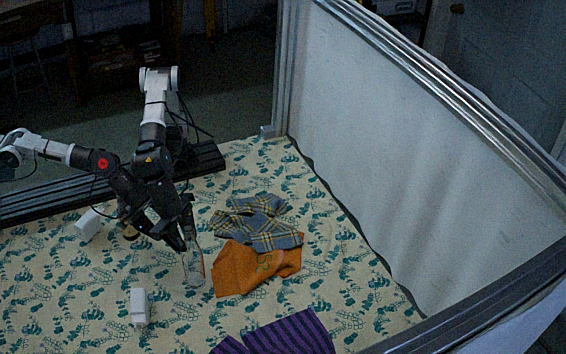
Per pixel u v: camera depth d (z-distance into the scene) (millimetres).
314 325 1094
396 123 1039
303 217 1361
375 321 1110
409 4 2463
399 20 2415
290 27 1355
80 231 1206
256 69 3542
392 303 1151
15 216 1230
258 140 1614
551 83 1909
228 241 1273
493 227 832
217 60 3621
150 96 1027
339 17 1048
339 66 1218
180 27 3690
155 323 1070
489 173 815
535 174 646
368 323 1105
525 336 650
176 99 1240
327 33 1220
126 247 1236
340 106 1271
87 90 3020
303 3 1307
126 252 1224
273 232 1276
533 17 1895
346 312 1128
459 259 957
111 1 3426
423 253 1087
